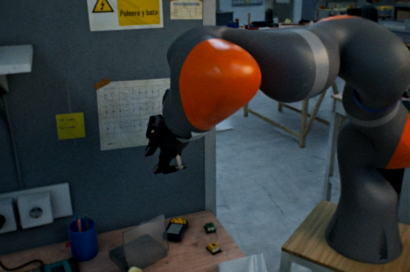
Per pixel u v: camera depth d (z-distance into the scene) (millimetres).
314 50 713
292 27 6859
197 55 617
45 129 1145
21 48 989
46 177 1190
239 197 3077
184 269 1143
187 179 1372
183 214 1412
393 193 1218
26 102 1103
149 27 1160
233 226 2712
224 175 3433
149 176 1315
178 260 1181
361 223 1215
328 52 729
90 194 1259
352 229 1233
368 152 1145
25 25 1043
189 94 631
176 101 668
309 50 708
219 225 1348
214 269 1141
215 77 594
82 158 1212
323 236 1352
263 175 3422
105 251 1226
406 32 5044
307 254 1264
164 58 1207
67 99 1141
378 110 918
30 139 1139
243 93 616
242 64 603
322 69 722
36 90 1103
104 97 1177
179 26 1193
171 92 677
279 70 714
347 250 1242
